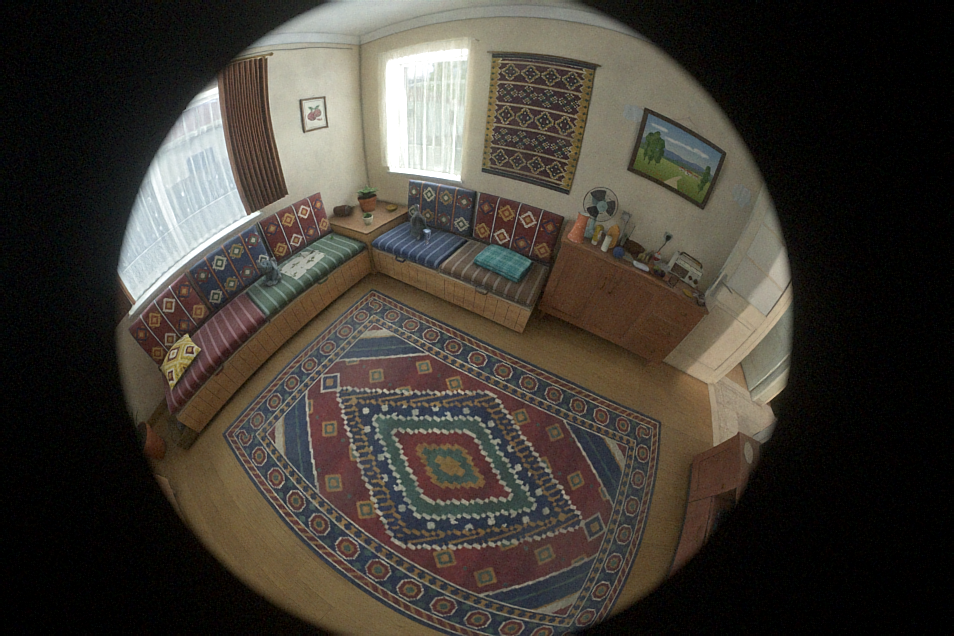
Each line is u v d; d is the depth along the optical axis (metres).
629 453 1.196
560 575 0.707
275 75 0.900
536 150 1.485
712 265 1.158
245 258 1.480
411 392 1.522
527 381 1.615
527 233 1.840
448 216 2.115
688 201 1.051
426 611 0.579
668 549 0.622
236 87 0.671
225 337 1.201
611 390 1.559
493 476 1.164
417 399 1.490
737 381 1.490
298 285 1.618
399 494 1.067
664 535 0.714
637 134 1.003
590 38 0.660
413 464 1.196
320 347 1.713
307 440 1.209
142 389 0.769
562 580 0.680
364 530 0.894
